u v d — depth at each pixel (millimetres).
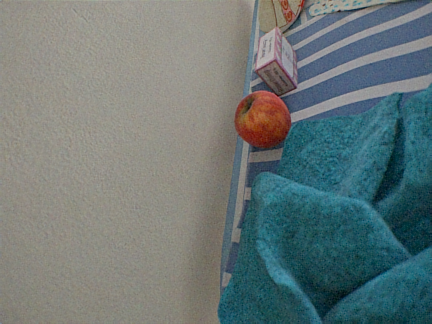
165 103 258
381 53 179
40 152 150
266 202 158
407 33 163
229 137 340
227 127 342
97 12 210
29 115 148
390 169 134
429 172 94
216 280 253
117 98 212
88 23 200
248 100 202
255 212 197
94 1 209
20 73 145
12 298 112
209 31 372
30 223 134
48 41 166
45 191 147
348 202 113
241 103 226
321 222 121
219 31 399
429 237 100
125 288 174
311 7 302
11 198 128
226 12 445
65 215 154
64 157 163
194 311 219
